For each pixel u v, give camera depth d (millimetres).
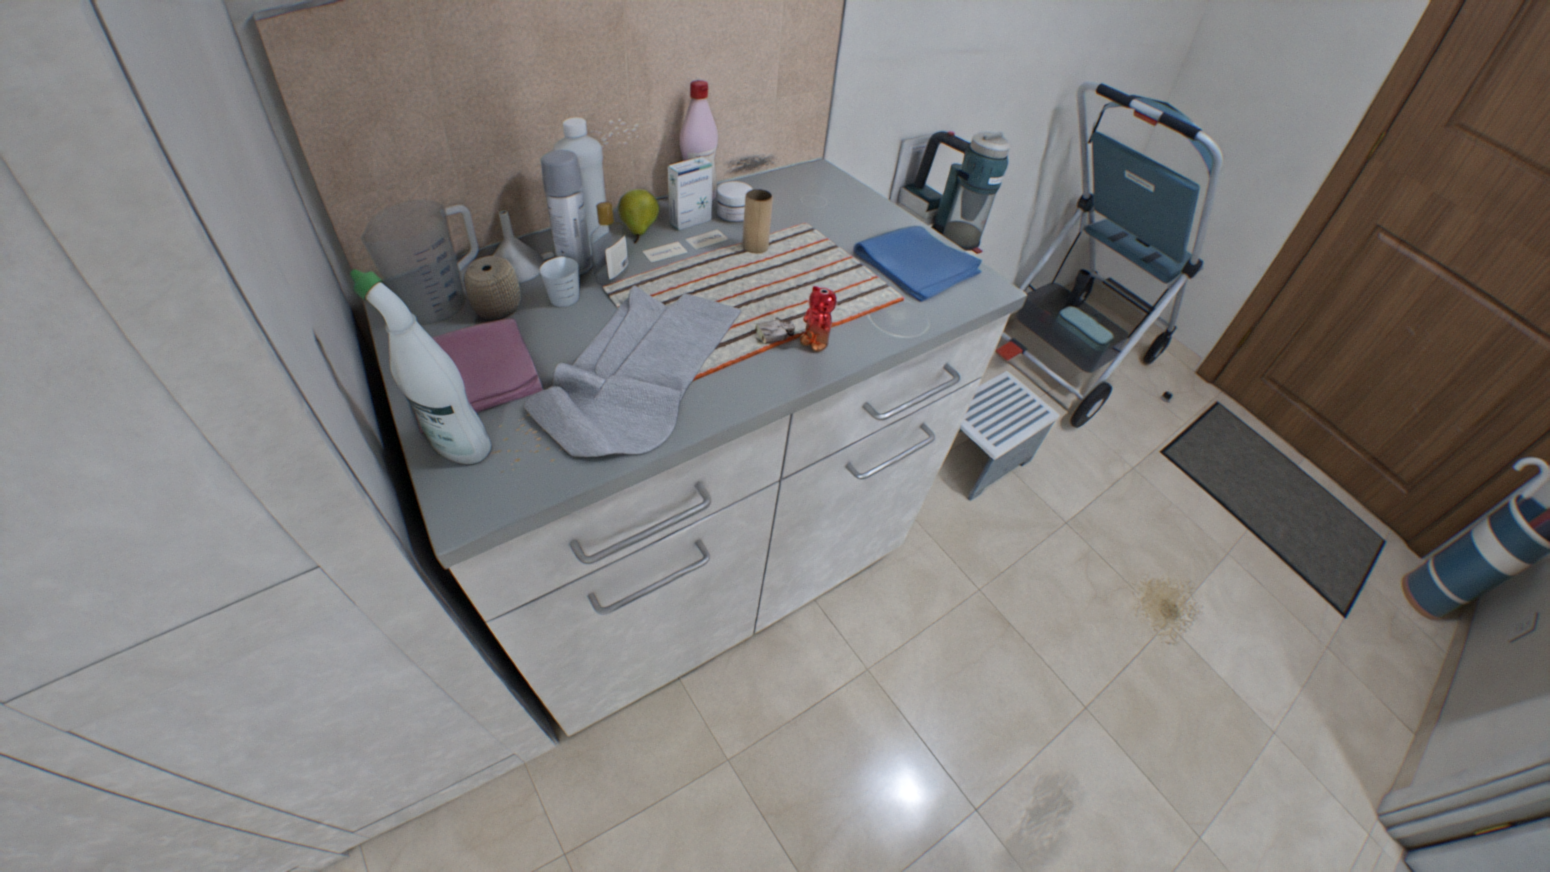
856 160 1342
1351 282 1608
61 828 554
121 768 551
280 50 643
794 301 910
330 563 547
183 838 710
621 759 1270
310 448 457
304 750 735
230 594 502
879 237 1013
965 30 1238
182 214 302
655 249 1000
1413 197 1364
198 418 384
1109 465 1880
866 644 1472
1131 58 1635
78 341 306
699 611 1123
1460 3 1075
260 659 577
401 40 718
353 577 577
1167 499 1789
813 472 987
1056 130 1677
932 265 985
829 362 828
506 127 880
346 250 864
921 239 1033
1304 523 1718
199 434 394
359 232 858
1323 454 1859
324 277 766
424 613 679
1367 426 1695
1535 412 1230
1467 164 1211
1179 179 1452
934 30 1196
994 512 1748
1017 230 1935
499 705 945
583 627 920
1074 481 1832
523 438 721
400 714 806
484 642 901
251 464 433
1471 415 1393
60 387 313
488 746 1043
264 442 429
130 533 404
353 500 516
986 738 1312
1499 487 1354
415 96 777
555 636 892
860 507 1212
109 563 407
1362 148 1432
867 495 1189
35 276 270
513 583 742
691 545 927
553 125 919
